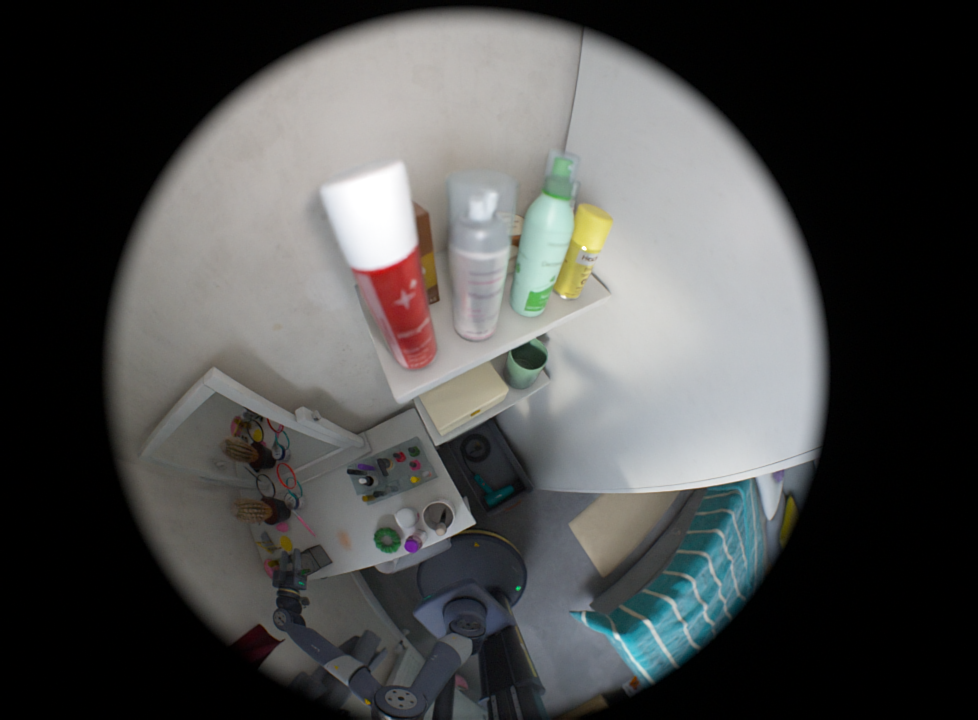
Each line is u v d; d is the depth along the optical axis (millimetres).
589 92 113
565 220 160
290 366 354
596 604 797
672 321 230
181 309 134
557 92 137
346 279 293
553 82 121
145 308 79
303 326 310
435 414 485
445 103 137
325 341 363
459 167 226
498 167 245
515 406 986
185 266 108
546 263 200
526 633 811
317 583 657
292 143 104
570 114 175
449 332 267
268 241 177
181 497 262
